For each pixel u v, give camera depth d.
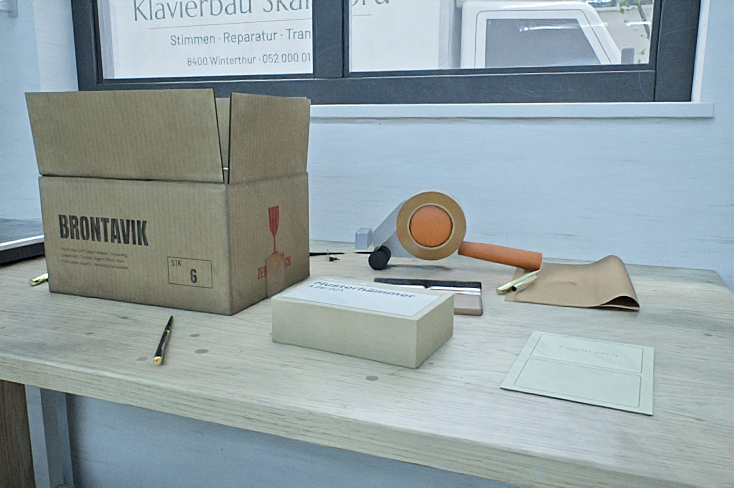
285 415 0.518
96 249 0.815
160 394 0.564
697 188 1.002
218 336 0.686
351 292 0.680
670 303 0.820
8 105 1.508
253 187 0.782
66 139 0.794
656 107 0.992
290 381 0.567
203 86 1.428
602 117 1.026
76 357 0.623
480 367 0.601
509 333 0.699
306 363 0.609
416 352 0.593
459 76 1.215
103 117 0.762
